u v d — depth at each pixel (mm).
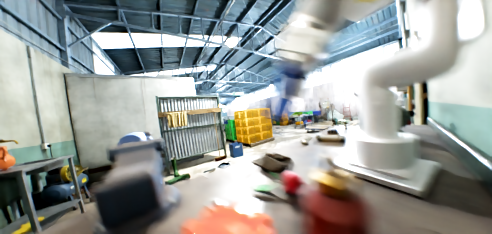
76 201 1417
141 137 1601
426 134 528
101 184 182
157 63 6468
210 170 2565
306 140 679
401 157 255
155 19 3706
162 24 4033
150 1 3082
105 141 2460
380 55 6556
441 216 160
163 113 2619
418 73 216
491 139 209
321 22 171
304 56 142
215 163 3109
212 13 4256
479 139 245
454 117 372
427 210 174
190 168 2912
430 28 189
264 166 405
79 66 2802
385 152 267
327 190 133
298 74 177
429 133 535
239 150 3458
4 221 1039
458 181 218
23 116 1369
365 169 299
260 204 256
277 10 5005
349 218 116
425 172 242
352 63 7710
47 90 1746
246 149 4146
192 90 3615
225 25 5177
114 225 185
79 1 2354
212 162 3206
